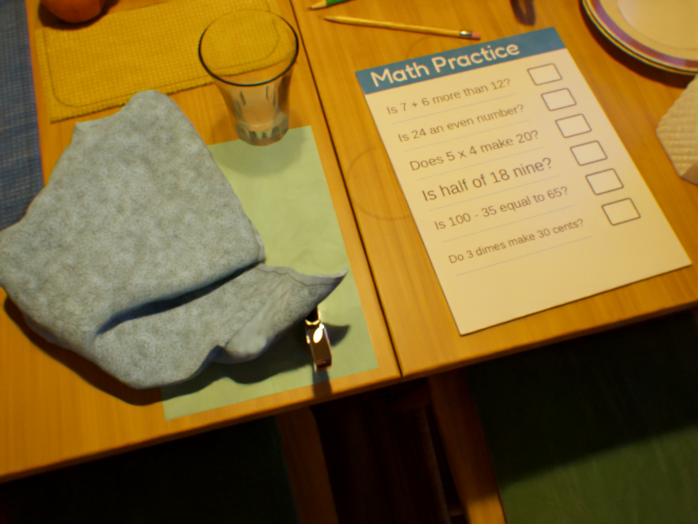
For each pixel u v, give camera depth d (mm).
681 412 731
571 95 582
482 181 540
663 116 571
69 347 439
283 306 434
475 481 727
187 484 683
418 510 1130
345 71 591
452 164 547
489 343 485
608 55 609
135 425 452
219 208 500
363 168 547
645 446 711
